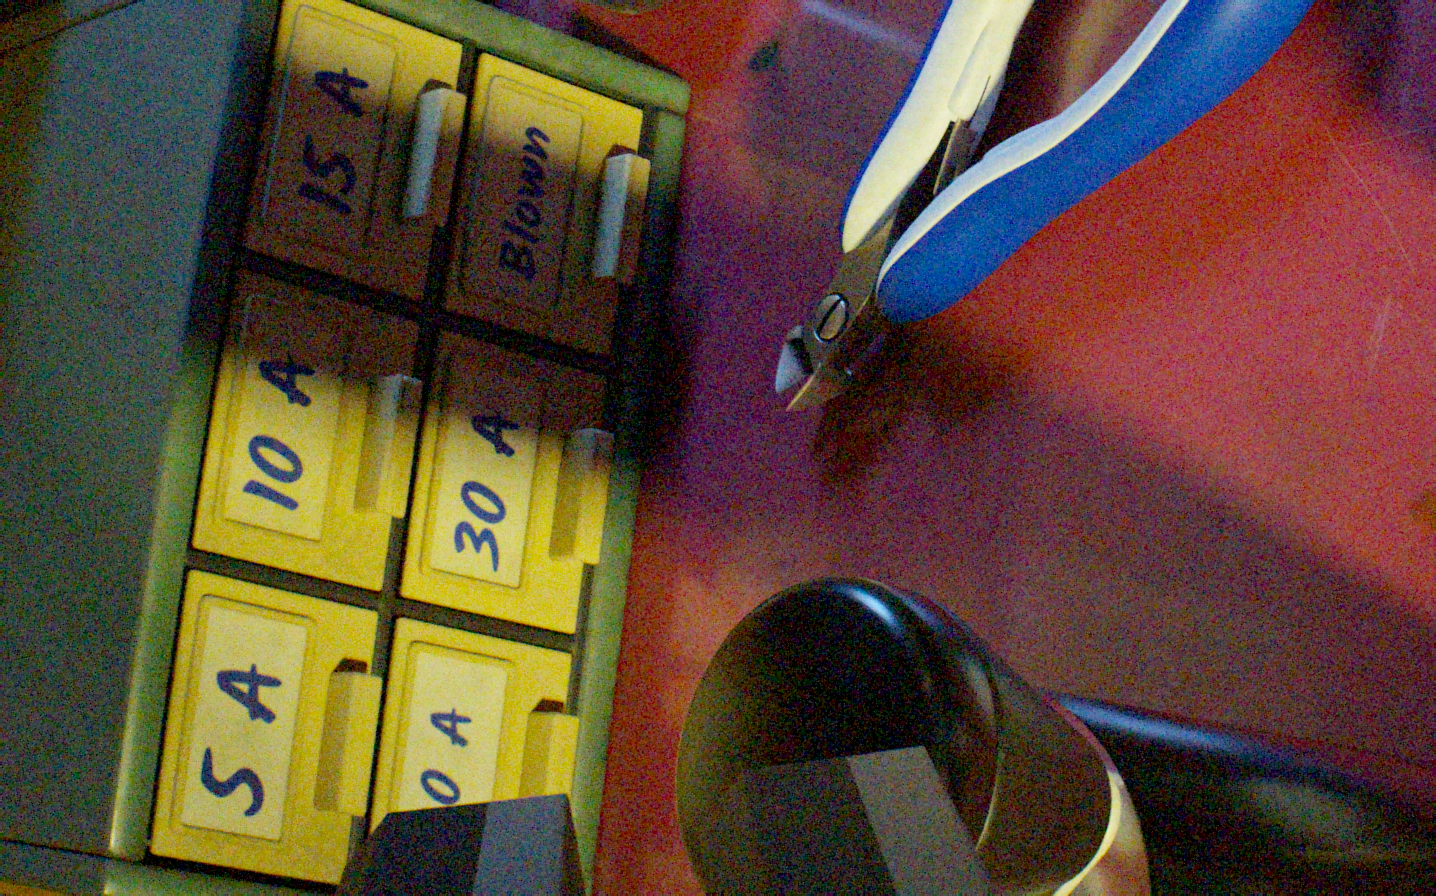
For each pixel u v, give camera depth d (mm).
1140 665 447
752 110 564
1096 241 484
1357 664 416
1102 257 482
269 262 503
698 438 545
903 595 221
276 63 511
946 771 210
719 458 538
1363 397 432
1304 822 271
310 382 503
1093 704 270
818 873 90
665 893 510
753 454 531
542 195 548
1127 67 465
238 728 478
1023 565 472
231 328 494
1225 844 260
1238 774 271
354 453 507
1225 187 467
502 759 515
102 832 458
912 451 501
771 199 551
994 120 512
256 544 488
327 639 495
